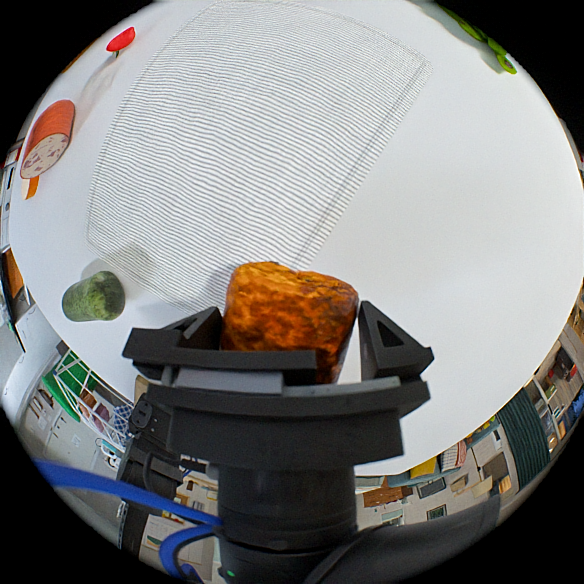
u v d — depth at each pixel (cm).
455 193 14.7
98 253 17.9
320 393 7.1
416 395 5.9
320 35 8.6
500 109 8.5
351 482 5.4
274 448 5.4
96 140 12.1
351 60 9.9
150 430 23.0
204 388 6.8
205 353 7.6
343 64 10.3
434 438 37.0
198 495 96.0
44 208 14.5
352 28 7.6
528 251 15.9
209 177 15.1
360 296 19.5
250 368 7.2
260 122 13.1
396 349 9.9
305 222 16.6
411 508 186.0
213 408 6.1
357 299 13.1
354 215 16.4
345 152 14.0
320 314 11.4
